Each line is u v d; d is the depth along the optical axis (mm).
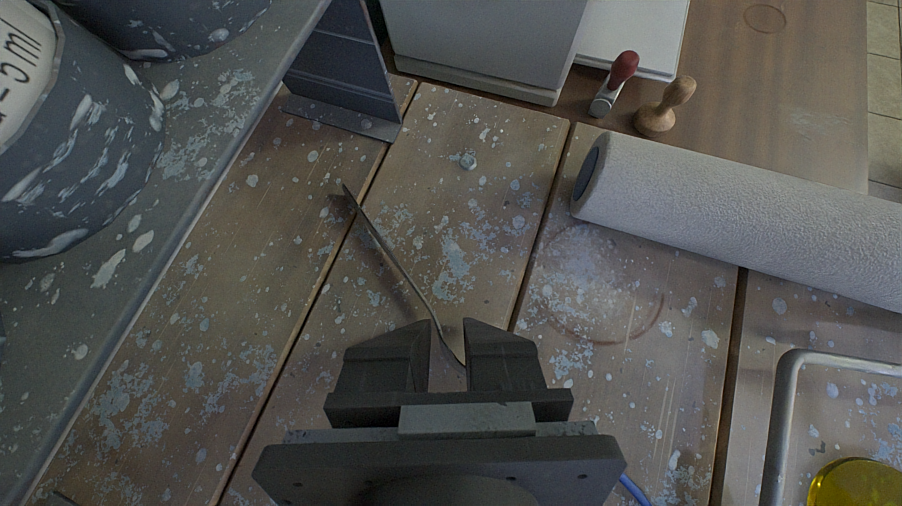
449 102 262
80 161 86
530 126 250
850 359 161
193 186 102
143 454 197
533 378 99
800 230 157
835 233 154
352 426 95
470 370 111
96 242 98
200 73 116
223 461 193
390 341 121
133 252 96
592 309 206
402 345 111
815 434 178
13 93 73
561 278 213
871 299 169
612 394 191
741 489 172
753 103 389
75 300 92
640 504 171
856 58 399
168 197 101
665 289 207
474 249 223
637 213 176
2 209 78
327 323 214
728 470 175
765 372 189
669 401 187
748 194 160
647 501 170
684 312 202
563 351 200
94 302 92
